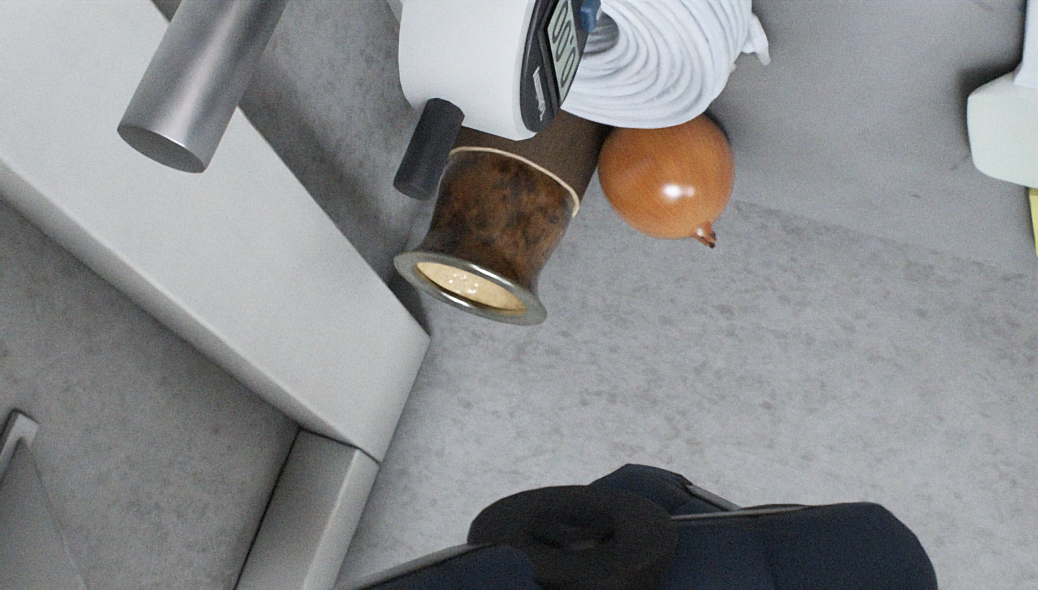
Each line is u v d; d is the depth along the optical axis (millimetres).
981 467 823
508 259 718
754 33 606
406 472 911
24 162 489
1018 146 601
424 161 294
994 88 559
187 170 317
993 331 854
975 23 544
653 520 98
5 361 581
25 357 594
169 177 586
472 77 289
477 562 91
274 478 873
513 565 91
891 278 884
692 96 585
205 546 805
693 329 903
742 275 909
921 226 755
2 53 460
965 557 804
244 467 829
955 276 874
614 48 587
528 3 280
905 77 609
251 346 698
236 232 654
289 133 774
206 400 764
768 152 741
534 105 302
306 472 873
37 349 601
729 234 923
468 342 937
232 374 772
